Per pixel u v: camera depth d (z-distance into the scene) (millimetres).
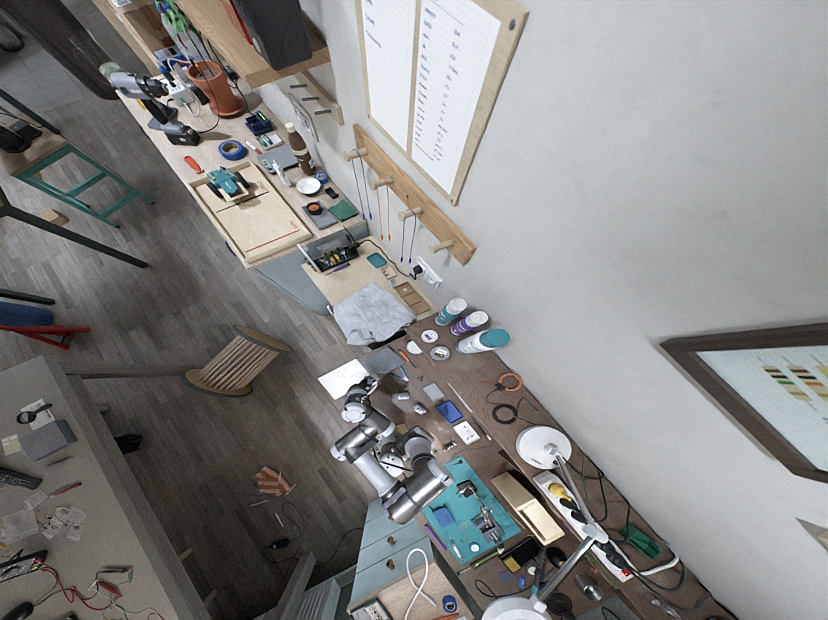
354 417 511
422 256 711
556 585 385
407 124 390
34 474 882
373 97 415
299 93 669
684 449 369
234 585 1449
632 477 553
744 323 215
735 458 309
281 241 882
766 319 202
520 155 280
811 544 301
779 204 161
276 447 1596
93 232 1911
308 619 1146
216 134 987
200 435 1614
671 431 367
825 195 146
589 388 465
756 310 203
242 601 1433
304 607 1226
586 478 615
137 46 968
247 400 1656
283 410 1642
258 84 440
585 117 212
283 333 1745
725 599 571
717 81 150
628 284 276
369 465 511
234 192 852
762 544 366
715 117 159
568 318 389
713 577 549
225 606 1428
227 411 1644
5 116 2137
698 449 348
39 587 814
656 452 427
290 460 1581
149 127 988
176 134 932
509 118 264
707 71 151
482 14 218
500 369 669
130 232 1909
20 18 1646
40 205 1961
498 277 471
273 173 949
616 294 296
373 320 891
